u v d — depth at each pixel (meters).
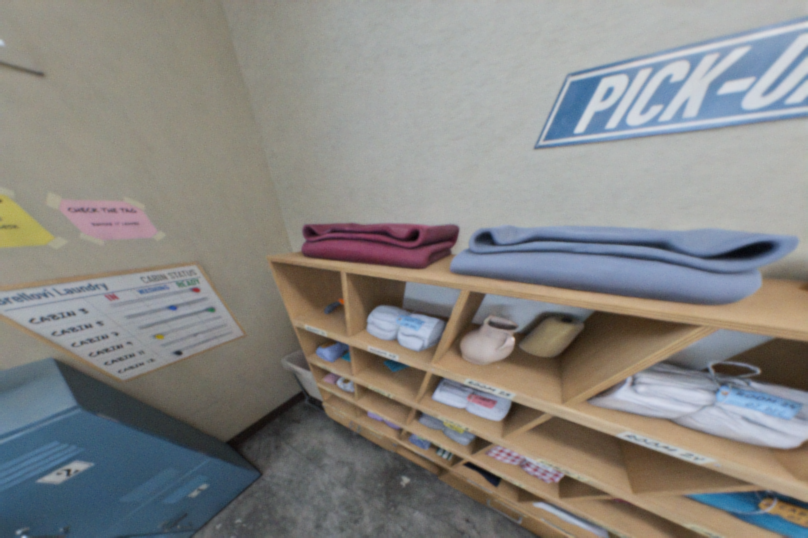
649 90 0.373
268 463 1.512
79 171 0.558
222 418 1.371
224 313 1.029
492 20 0.406
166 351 0.916
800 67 0.307
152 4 0.522
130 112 0.572
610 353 0.433
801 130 0.335
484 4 0.399
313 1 0.507
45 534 0.569
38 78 0.465
